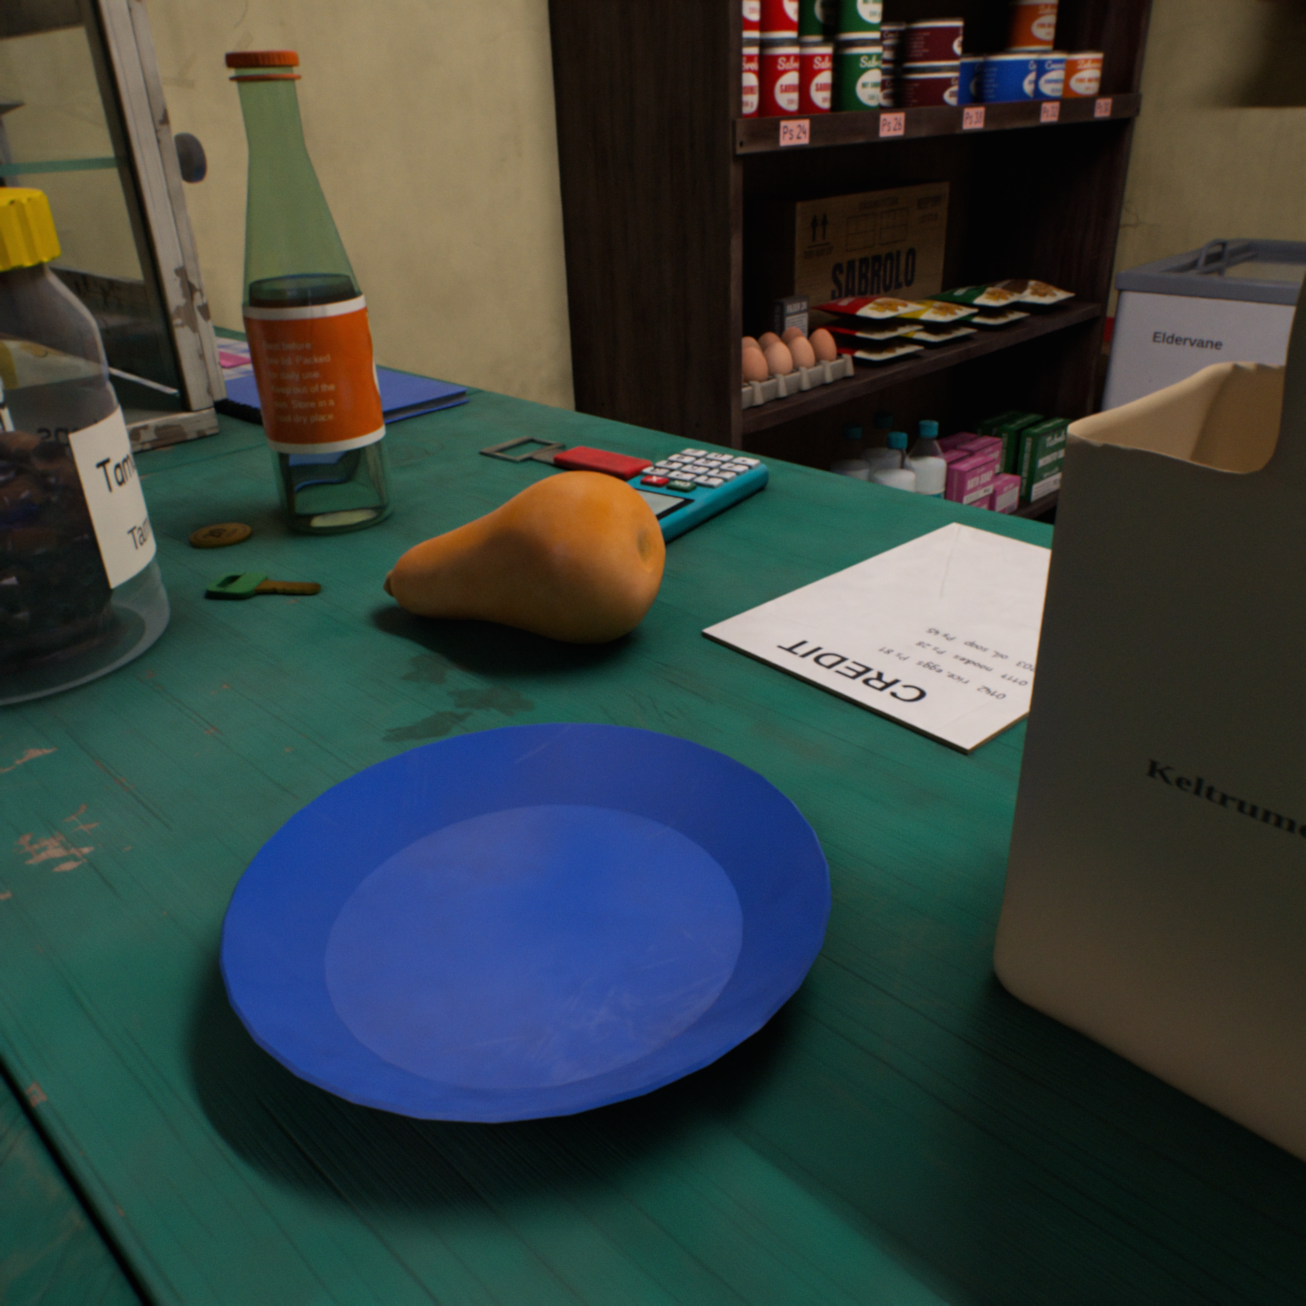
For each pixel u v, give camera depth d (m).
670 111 1.213
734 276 1.236
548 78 1.315
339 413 0.535
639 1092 0.216
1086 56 1.689
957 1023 0.256
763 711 0.388
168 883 0.313
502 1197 0.220
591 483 0.411
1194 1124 0.230
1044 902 0.245
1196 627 0.200
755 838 0.302
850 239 1.658
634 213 1.302
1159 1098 0.236
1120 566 0.206
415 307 1.280
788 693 0.399
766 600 0.471
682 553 0.522
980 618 0.443
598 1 1.231
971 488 1.819
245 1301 0.203
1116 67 1.776
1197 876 0.216
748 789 0.314
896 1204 0.216
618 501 0.414
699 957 0.273
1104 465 0.201
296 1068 0.224
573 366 1.473
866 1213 0.214
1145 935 0.230
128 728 0.392
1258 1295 0.197
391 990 0.267
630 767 0.334
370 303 1.238
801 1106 0.237
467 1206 0.218
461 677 0.418
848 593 0.470
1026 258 1.987
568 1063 0.245
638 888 0.298
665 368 1.354
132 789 0.357
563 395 1.479
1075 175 1.878
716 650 0.431
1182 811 0.214
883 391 2.008
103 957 0.286
